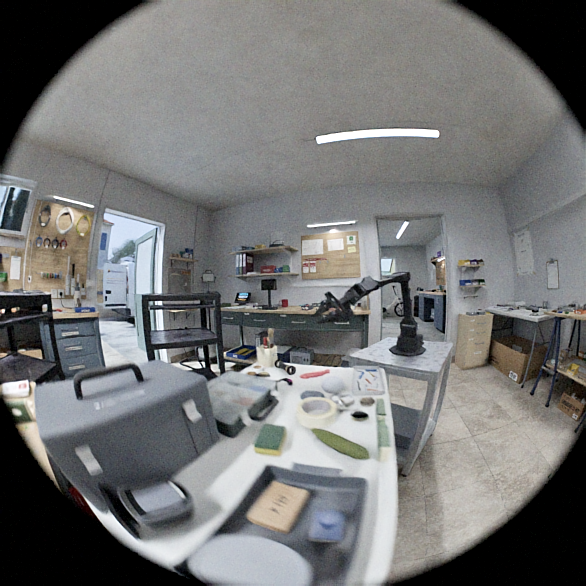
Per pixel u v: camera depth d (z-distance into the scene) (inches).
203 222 125.96
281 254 113.60
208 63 25.23
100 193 53.15
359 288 29.93
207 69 27.27
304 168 86.55
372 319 96.39
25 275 18.75
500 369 53.39
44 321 20.61
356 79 34.50
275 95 42.04
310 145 68.86
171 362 93.47
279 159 78.37
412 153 66.57
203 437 11.85
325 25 16.67
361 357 37.49
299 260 110.02
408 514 12.86
